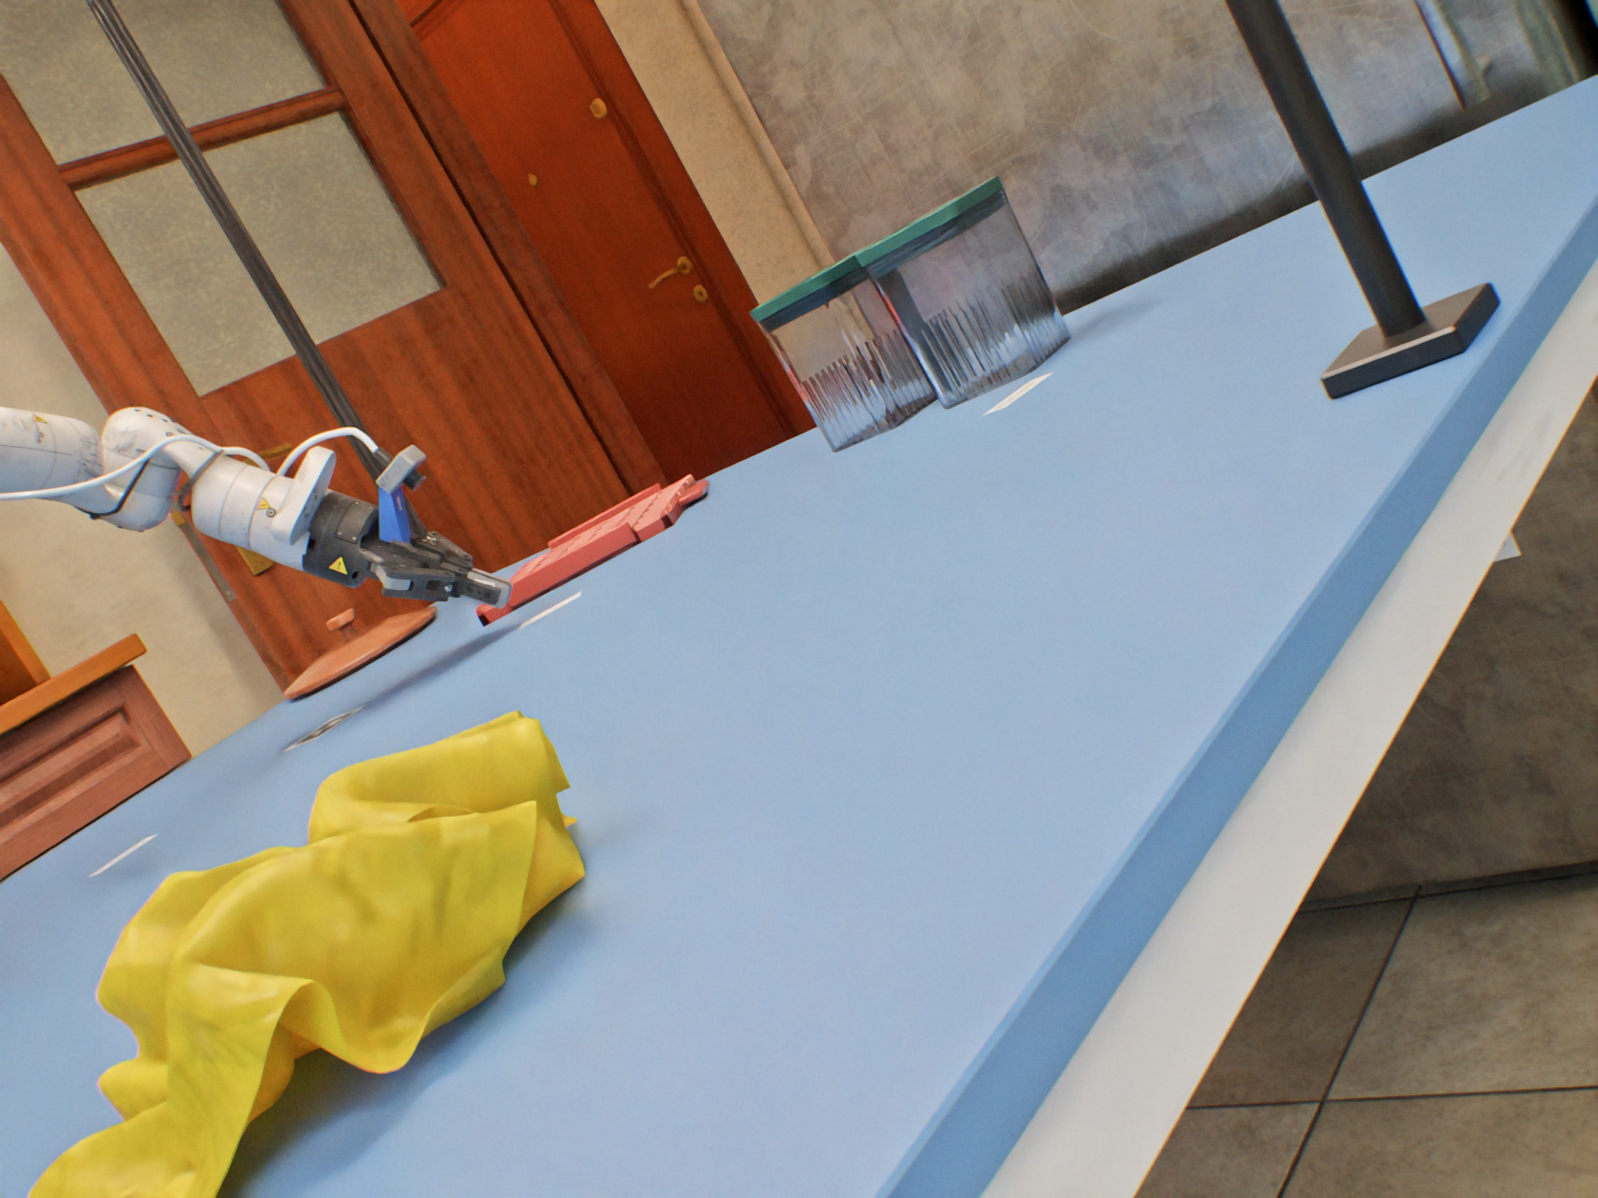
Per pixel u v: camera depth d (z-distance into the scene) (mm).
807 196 1720
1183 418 819
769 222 4936
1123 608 579
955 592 729
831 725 633
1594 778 1532
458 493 2786
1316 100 671
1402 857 1683
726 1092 388
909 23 1570
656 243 4918
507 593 1422
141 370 2422
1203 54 1432
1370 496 552
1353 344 718
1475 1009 1529
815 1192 326
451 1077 492
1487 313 683
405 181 2893
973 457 1034
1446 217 955
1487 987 1550
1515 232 819
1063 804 443
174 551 2661
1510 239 810
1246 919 443
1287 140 1425
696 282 4901
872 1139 334
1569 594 1467
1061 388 1108
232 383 2533
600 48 4694
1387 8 1335
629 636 1082
